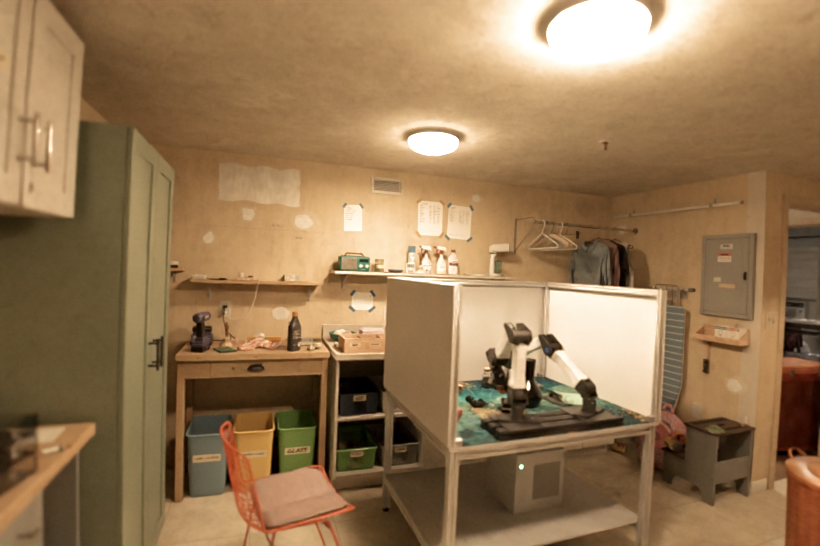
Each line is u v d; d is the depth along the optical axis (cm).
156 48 152.4
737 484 284.2
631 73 158.0
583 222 403.2
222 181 298.9
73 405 141.2
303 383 319.5
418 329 204.5
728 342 291.9
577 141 244.3
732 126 206.0
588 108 194.5
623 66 153.0
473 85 176.1
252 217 305.9
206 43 148.4
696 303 327.6
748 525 244.6
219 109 214.7
